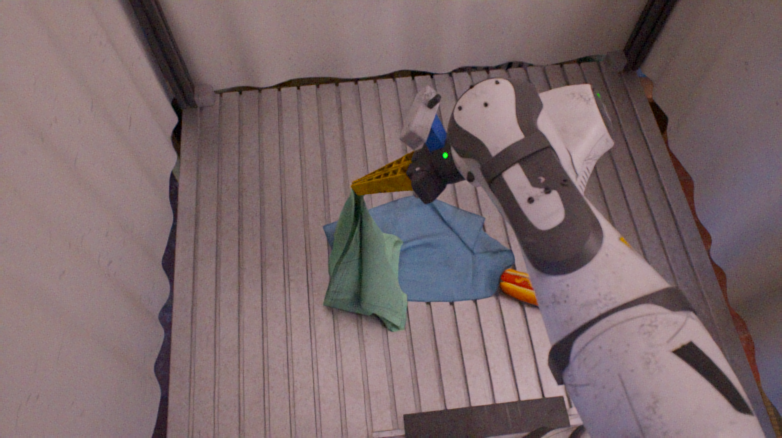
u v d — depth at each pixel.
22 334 0.679
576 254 0.445
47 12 0.831
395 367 1.143
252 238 1.265
